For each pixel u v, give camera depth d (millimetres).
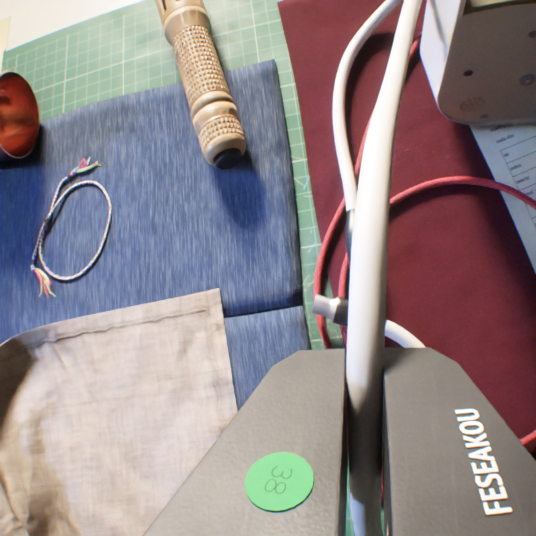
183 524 69
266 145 298
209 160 283
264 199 291
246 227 289
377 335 93
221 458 80
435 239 268
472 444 74
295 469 76
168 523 70
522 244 258
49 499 272
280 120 300
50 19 366
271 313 276
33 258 311
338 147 281
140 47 336
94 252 305
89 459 270
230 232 290
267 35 318
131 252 300
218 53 322
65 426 282
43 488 272
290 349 269
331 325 270
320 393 91
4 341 305
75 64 345
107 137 322
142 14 343
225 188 297
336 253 277
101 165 318
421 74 290
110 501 260
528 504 63
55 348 294
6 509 243
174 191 303
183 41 295
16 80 316
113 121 324
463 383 87
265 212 289
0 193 331
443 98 245
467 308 257
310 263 280
